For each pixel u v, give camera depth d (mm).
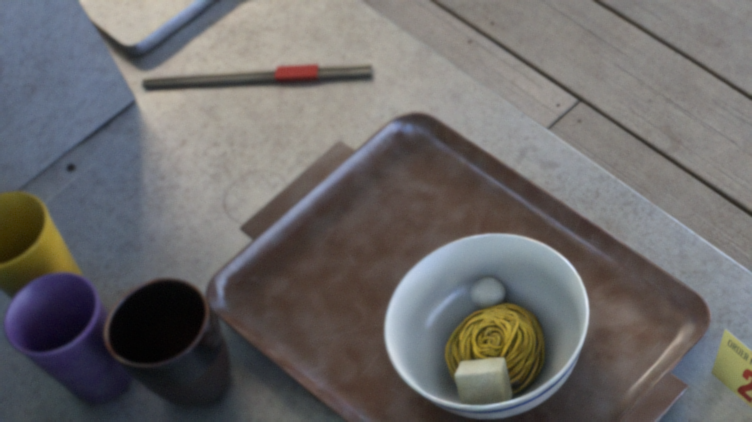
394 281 1116
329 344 1089
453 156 1173
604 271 1113
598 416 1047
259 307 1109
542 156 1179
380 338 1090
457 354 1041
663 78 2348
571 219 1124
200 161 1193
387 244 1135
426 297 1059
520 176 1140
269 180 1179
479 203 1152
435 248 1131
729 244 2170
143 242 1151
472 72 2371
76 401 1076
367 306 1105
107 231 1159
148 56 1258
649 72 2356
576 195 1157
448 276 1065
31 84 1129
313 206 1145
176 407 1070
